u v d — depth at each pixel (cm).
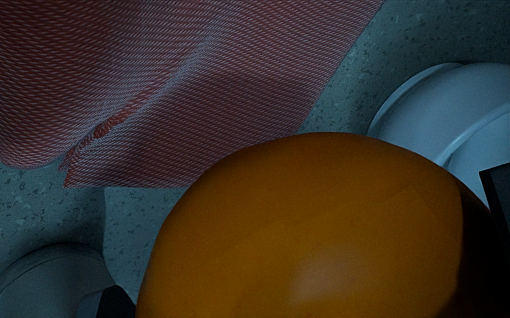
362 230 12.7
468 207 13.6
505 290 13.4
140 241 37.2
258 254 12.9
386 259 12.6
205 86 31.5
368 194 13.0
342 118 38.5
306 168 13.4
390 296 12.6
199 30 27.8
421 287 12.7
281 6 30.0
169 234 14.4
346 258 12.6
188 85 30.9
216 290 13.2
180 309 13.6
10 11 21.9
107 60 24.3
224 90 32.2
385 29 36.0
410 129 36.0
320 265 12.6
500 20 39.4
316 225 12.8
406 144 35.9
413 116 36.2
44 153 26.2
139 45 25.5
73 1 22.2
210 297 13.2
